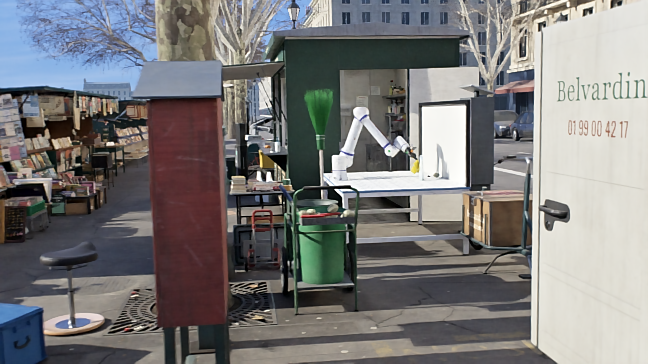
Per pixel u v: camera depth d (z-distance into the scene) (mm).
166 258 2927
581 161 2245
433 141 7776
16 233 7825
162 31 4655
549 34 2446
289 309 4910
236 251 6366
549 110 2461
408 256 6606
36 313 3940
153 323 4641
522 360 3825
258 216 6450
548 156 2482
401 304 4976
